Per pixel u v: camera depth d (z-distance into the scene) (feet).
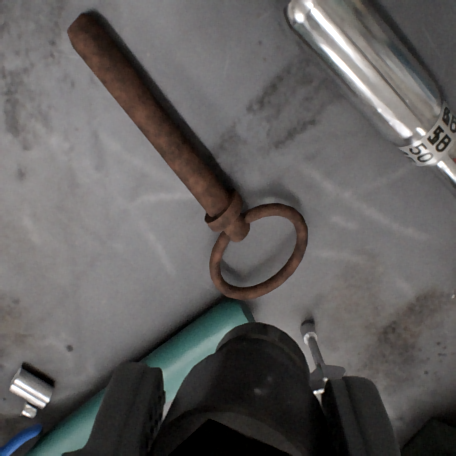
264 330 0.344
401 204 0.881
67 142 0.774
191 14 0.701
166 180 0.819
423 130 0.703
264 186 0.840
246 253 0.903
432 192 0.875
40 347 0.965
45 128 0.760
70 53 0.711
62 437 0.976
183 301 0.943
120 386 0.298
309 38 0.632
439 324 1.029
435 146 0.718
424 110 0.684
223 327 0.886
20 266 0.874
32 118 0.751
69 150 0.780
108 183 0.813
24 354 0.970
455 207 0.894
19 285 0.893
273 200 0.855
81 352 0.981
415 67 0.671
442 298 0.996
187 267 0.906
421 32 0.740
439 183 0.868
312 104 0.779
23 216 0.828
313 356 0.926
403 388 1.113
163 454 0.253
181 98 0.756
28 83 0.726
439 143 0.716
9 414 1.046
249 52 0.733
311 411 0.267
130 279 0.908
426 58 0.760
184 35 0.713
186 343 0.907
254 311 0.970
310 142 0.809
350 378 0.310
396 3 0.717
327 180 0.845
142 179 0.814
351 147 0.820
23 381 0.957
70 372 1.003
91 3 0.683
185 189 0.830
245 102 0.768
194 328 0.913
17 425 1.061
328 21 0.610
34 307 0.919
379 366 1.072
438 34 0.743
